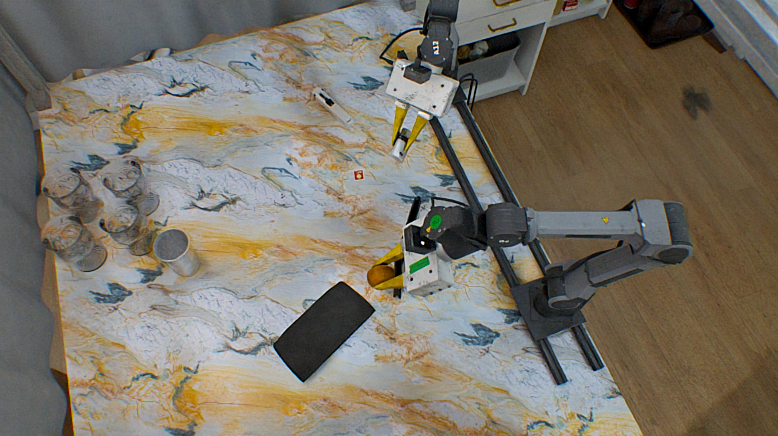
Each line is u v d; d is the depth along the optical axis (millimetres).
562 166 2512
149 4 1549
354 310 1302
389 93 1225
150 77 1648
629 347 2153
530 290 1318
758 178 2477
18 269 1279
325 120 1575
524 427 1213
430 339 1300
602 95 2684
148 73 1655
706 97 2674
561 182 2476
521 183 2475
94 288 1361
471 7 2048
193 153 1530
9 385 1059
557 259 2315
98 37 1573
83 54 1611
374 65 1661
